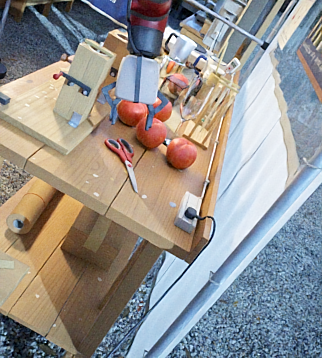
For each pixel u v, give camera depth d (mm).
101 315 1059
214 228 856
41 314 1153
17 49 3206
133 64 950
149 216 877
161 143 1116
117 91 961
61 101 979
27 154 844
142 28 923
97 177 899
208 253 1105
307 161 657
